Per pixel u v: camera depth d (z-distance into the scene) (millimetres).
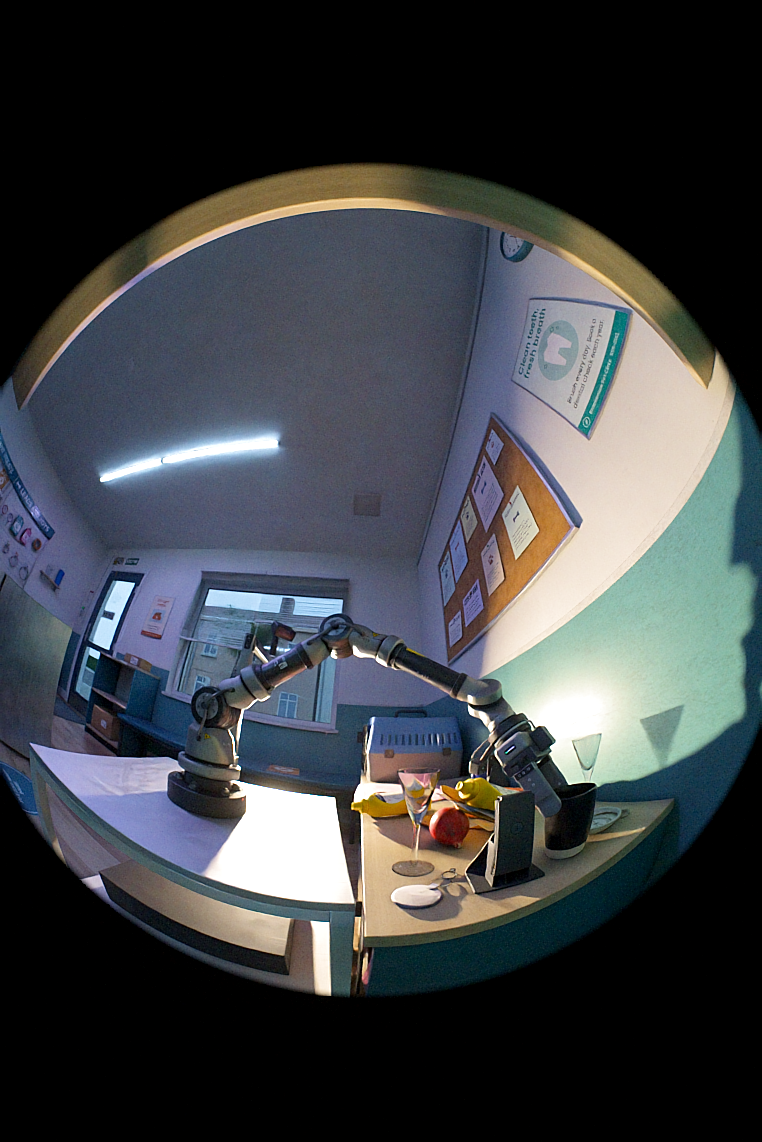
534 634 648
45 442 864
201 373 1102
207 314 739
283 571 2588
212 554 2690
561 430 485
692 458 127
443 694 1443
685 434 124
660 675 210
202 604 2457
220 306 718
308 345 1067
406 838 302
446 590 1553
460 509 1348
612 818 131
